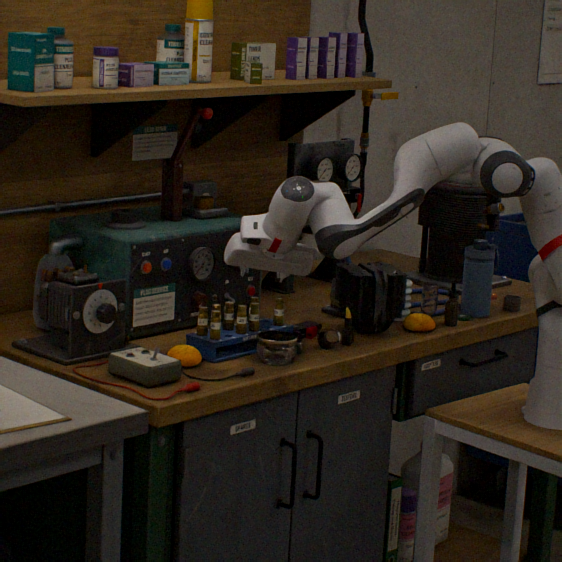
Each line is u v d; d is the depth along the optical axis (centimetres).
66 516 322.6
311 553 333.3
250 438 310.8
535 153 505.3
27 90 312.2
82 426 272.5
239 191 398.7
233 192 397.1
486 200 400.4
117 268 328.3
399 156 323.8
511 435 333.6
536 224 330.1
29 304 352.8
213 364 316.6
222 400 299.0
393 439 474.9
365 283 340.3
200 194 381.5
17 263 347.9
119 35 358.0
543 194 326.6
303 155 378.0
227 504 309.3
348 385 332.1
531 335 385.0
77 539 320.9
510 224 476.0
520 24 484.8
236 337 321.5
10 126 323.6
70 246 333.3
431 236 403.7
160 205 367.4
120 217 336.1
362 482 342.6
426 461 350.8
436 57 454.9
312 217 323.7
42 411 277.8
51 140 348.6
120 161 365.6
